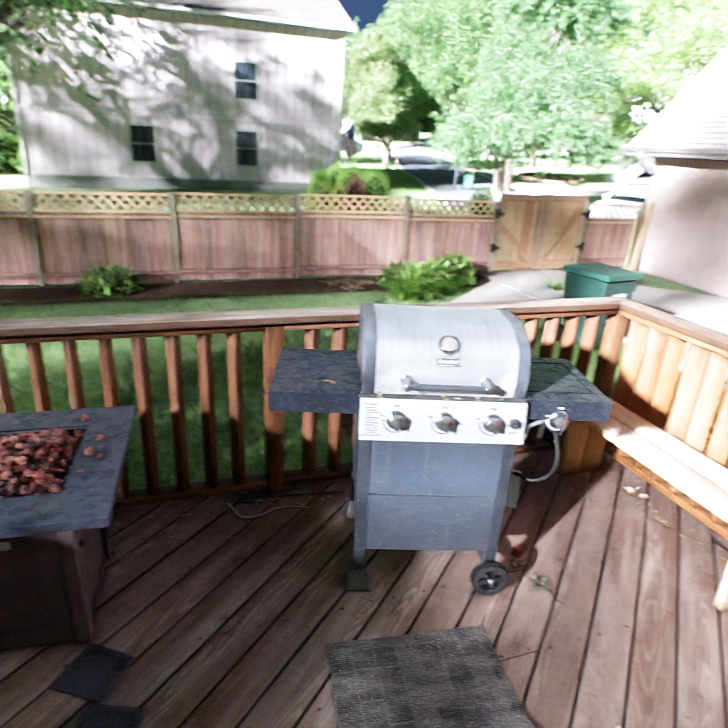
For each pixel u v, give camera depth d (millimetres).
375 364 2020
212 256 9559
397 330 2073
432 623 2226
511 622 2250
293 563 2503
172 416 2698
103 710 1799
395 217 10302
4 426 2189
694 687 2005
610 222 11863
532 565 2572
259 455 4484
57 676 1912
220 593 2311
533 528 2830
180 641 2078
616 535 2812
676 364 2982
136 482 4055
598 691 1974
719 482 2511
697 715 1901
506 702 1907
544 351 3264
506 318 2214
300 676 1969
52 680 1897
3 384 2360
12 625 1937
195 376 5772
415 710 1862
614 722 1865
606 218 11826
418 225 10545
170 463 4263
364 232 10259
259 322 2582
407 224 10429
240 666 1993
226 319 2530
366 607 2285
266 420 2827
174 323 2459
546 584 2446
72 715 1787
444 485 2220
